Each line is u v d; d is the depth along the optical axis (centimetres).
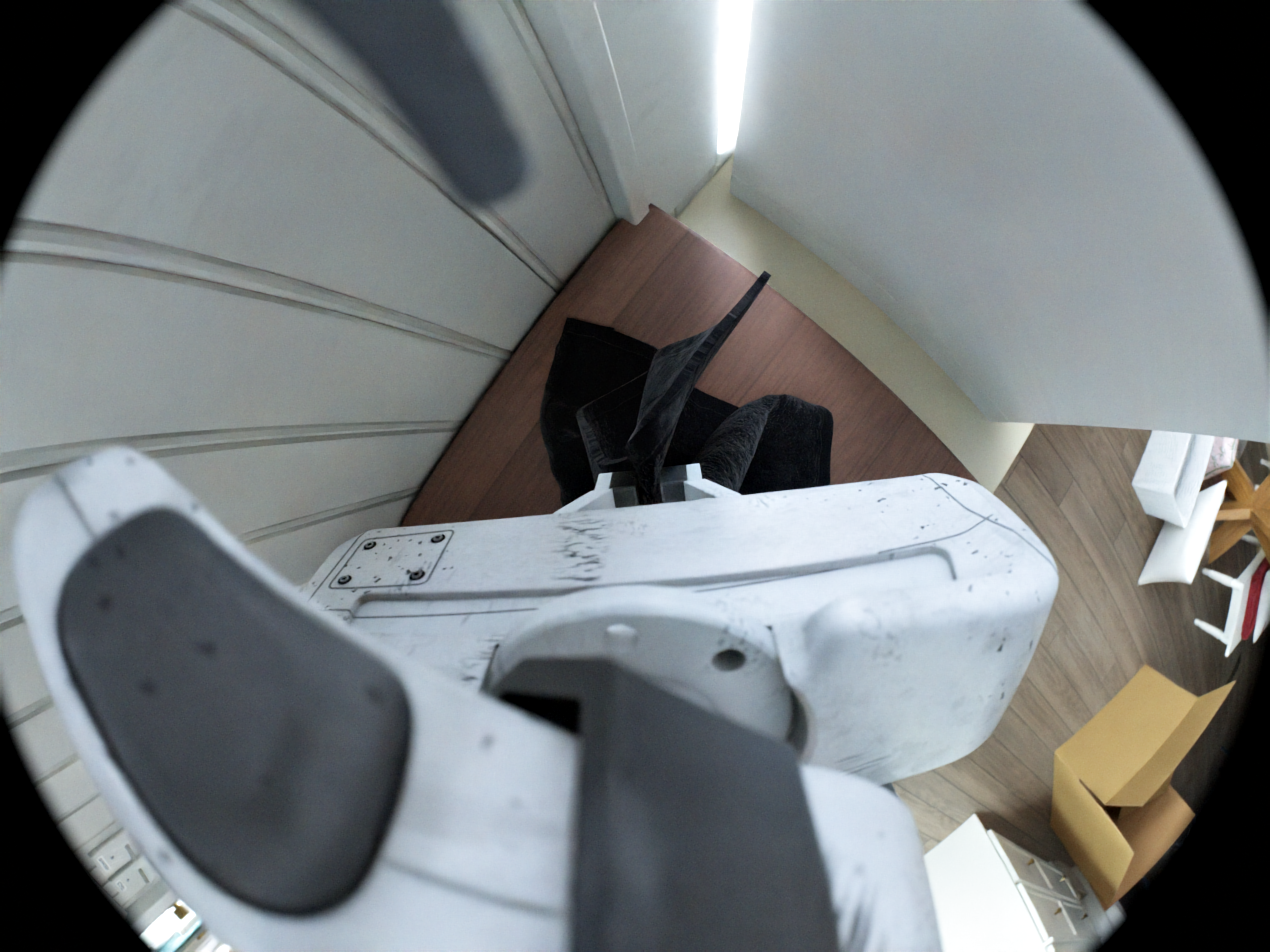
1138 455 99.4
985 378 37.1
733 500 13.5
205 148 6.9
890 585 9.5
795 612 9.4
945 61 12.5
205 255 9.7
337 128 10.6
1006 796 118.2
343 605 11.2
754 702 8.7
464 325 27.9
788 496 13.2
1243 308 5.3
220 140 7.2
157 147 5.4
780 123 27.6
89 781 9.9
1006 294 25.0
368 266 17.1
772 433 32.4
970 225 22.5
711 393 34.6
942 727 7.9
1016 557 7.9
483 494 37.6
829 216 35.4
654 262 34.0
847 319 44.6
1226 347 7.9
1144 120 5.2
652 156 27.5
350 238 15.0
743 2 32.6
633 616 7.9
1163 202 7.4
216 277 10.6
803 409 32.0
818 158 28.7
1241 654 82.7
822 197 33.4
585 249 34.5
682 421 33.6
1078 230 14.5
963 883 97.0
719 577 10.7
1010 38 8.1
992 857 95.8
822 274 44.4
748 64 23.0
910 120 18.4
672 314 34.3
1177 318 11.1
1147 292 12.4
